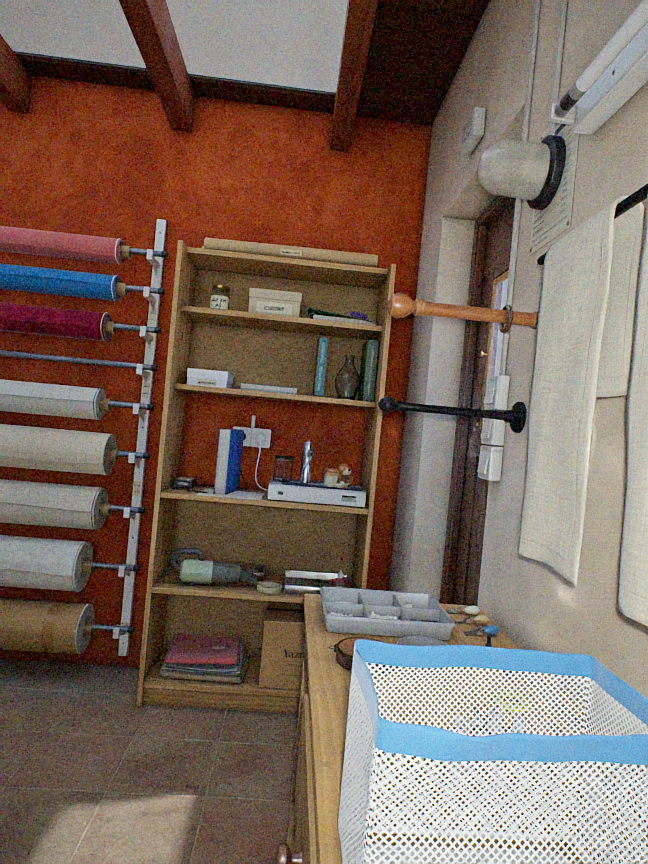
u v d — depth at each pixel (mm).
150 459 2582
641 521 640
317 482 2512
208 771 1882
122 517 2578
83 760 1880
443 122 2395
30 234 2352
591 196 1054
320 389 2392
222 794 1774
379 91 2408
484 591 1417
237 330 2587
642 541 634
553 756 417
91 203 2551
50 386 2377
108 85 2548
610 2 1049
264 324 2465
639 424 672
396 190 2635
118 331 2566
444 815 418
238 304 2585
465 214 2199
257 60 2322
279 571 2614
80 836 1548
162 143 2566
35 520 2350
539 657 578
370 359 2403
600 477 936
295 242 2609
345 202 2621
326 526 2624
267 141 2595
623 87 920
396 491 2654
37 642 2329
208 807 1709
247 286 2587
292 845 1182
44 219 2539
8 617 2327
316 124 2608
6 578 2323
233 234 2592
